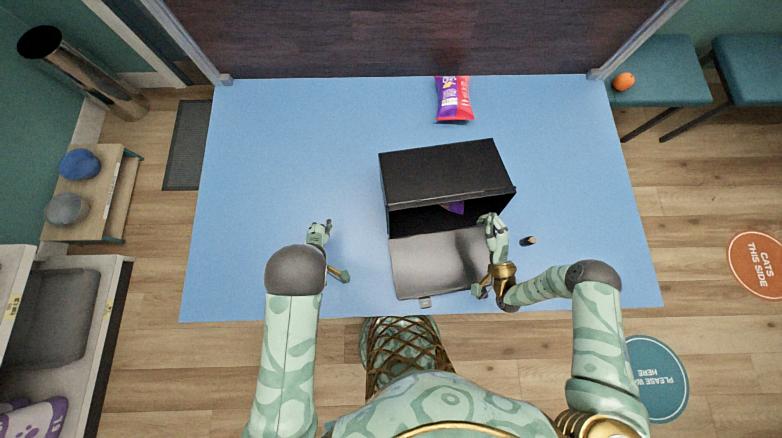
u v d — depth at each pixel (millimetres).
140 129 1657
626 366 332
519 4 691
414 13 706
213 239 771
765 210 1579
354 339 1374
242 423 1275
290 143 850
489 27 751
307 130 863
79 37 1388
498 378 1338
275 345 281
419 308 731
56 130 1432
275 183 816
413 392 320
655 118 1458
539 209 806
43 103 1379
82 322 1212
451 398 302
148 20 1310
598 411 305
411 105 891
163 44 1440
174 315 1391
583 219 800
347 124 870
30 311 1256
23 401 1154
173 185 1563
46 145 1389
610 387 318
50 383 1193
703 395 1331
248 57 825
